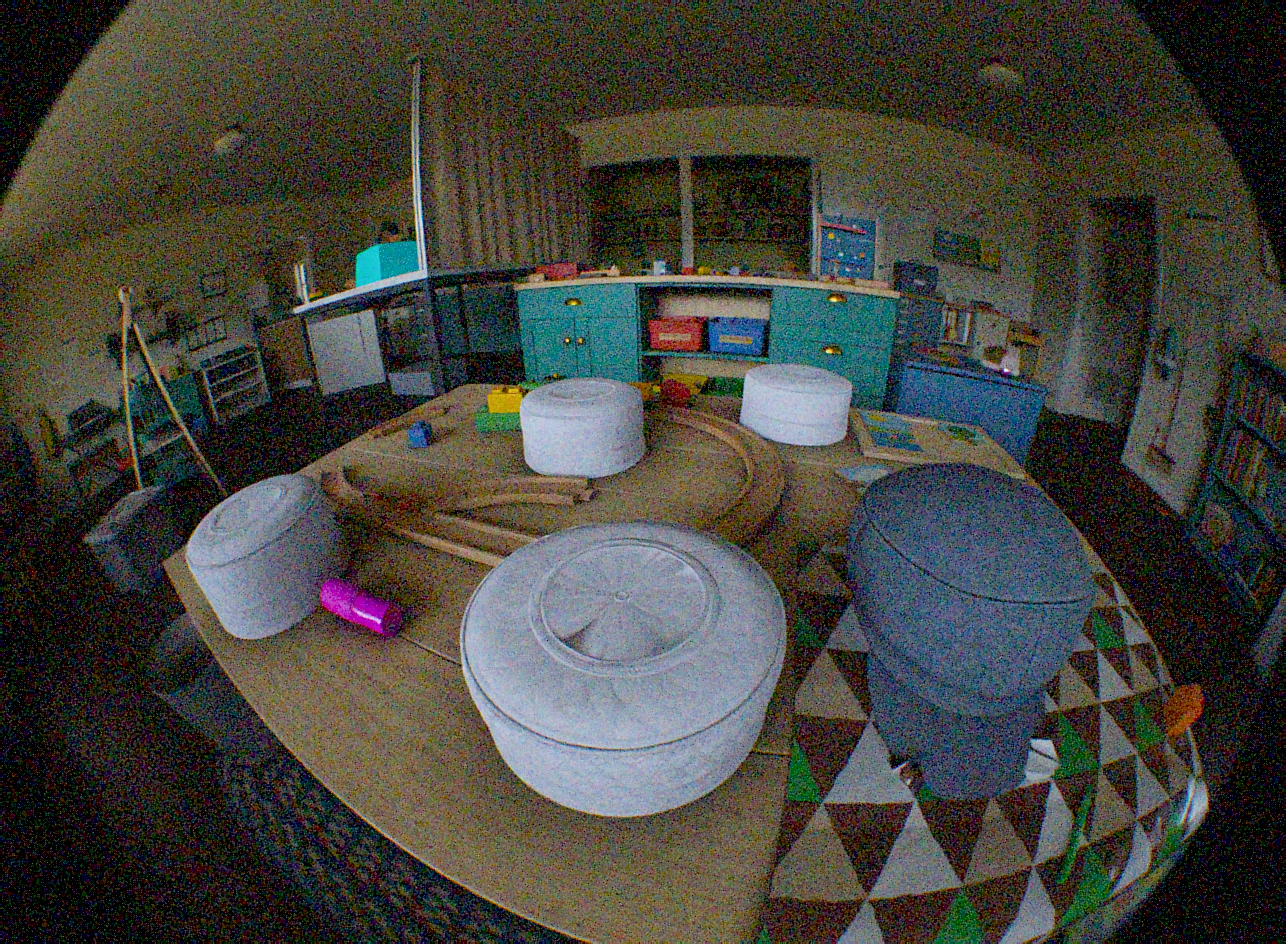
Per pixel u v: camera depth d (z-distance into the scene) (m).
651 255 4.636
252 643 0.235
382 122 2.368
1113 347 1.868
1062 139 1.257
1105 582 0.219
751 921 0.099
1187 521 0.717
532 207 1.950
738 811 0.158
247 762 0.447
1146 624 0.488
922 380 1.411
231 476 1.793
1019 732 0.134
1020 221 2.311
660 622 0.181
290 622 0.261
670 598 0.195
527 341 2.007
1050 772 0.101
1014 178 2.123
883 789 0.148
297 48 0.902
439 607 0.303
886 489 0.257
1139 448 1.263
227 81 0.780
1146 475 1.173
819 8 1.144
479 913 0.335
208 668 0.396
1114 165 0.848
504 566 0.227
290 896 0.237
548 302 1.875
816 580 0.315
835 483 0.461
